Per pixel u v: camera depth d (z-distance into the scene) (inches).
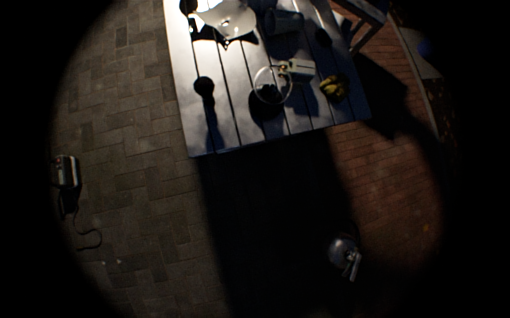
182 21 21.33
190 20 20.78
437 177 55.95
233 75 21.23
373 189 52.21
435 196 54.99
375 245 50.37
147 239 43.57
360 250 49.61
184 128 19.87
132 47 48.67
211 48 21.32
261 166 49.11
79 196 42.46
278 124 21.18
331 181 50.93
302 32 23.09
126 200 44.03
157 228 44.18
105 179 43.92
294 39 22.80
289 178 49.61
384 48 59.28
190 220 45.40
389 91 57.08
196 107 20.29
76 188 42.57
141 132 46.43
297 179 49.84
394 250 50.92
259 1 20.95
